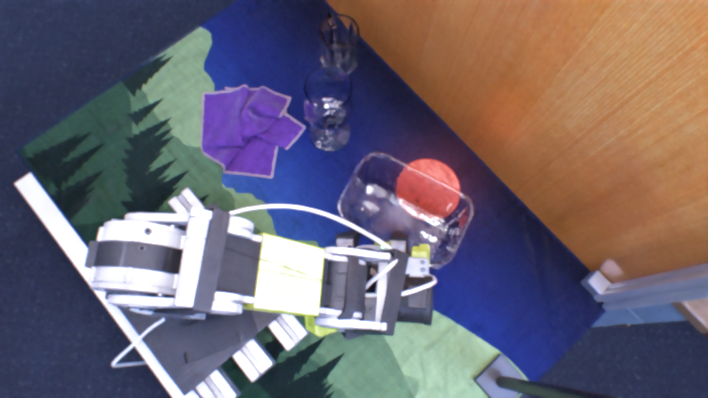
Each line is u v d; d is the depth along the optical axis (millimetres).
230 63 929
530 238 861
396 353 801
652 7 450
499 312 825
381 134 902
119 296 426
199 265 404
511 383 718
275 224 851
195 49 934
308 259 491
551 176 754
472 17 657
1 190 1700
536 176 788
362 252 536
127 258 418
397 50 876
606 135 604
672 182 569
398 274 545
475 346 809
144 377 1558
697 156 518
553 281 842
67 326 1590
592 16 507
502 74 686
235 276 431
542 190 801
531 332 818
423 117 915
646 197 620
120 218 843
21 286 1618
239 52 936
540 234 863
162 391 1550
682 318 873
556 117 655
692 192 556
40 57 1839
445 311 822
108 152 874
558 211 804
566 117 640
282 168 878
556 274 846
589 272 849
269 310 463
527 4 566
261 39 945
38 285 1621
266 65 931
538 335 817
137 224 427
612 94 554
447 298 828
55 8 1896
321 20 961
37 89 1805
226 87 909
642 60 495
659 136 541
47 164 864
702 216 568
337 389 784
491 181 886
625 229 696
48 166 863
